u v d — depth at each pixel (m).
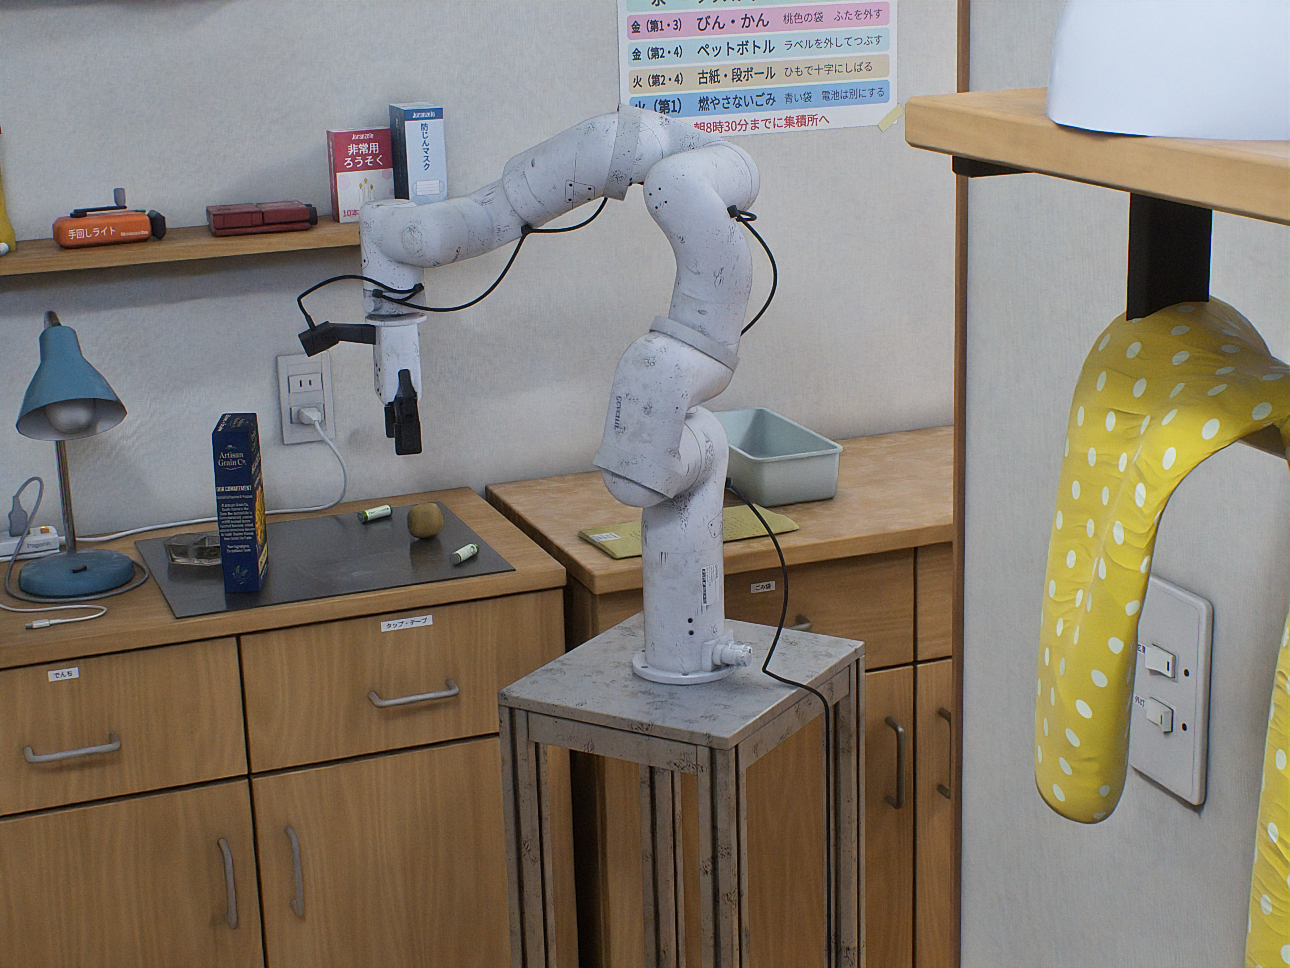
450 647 2.794
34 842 2.659
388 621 2.754
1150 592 1.306
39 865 2.668
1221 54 0.740
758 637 2.650
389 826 2.824
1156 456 0.902
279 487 3.107
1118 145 0.774
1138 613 0.920
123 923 2.725
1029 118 0.833
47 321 2.729
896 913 3.120
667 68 3.162
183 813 2.719
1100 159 0.786
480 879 2.891
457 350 3.152
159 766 2.692
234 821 2.746
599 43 3.117
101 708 2.648
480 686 2.822
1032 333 1.413
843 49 3.254
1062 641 0.989
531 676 2.543
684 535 2.469
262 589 2.751
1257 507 1.208
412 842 2.842
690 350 2.357
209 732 2.705
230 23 2.926
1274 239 1.164
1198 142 0.737
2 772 2.623
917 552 2.987
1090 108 0.783
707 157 2.381
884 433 3.440
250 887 2.775
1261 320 1.184
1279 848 0.890
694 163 2.353
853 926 2.693
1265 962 0.906
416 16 3.013
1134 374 0.951
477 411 3.186
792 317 3.333
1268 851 0.898
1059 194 1.361
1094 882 1.425
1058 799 1.019
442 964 2.901
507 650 2.824
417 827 2.839
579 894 3.054
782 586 2.923
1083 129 0.798
